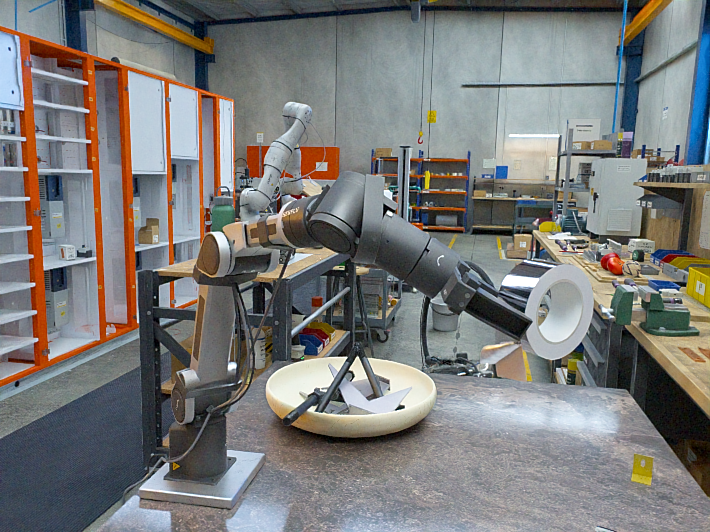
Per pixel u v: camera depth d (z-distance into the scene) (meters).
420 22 14.672
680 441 2.704
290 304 2.294
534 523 0.892
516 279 0.645
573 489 0.992
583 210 5.358
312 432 1.182
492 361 0.667
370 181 0.626
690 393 1.386
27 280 4.094
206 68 15.825
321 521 0.882
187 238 5.615
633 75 13.753
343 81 15.266
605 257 2.943
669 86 11.398
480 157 14.831
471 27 14.445
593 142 5.328
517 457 1.099
